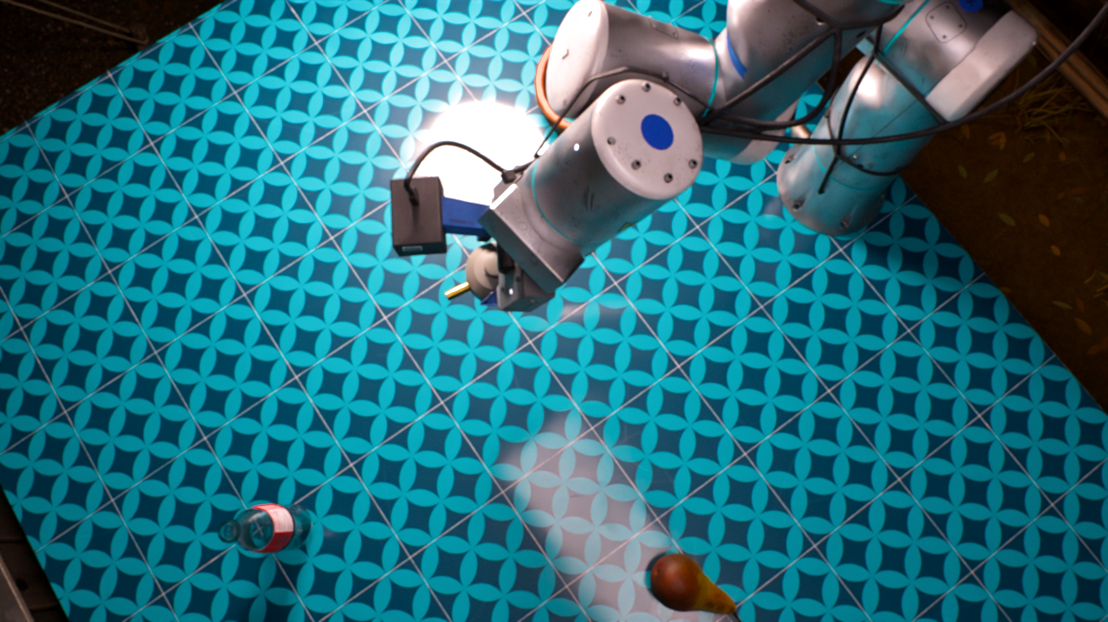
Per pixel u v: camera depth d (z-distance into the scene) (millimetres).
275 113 1205
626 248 1142
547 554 1037
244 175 1180
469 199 1165
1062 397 1079
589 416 1082
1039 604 1011
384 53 1229
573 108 655
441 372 1100
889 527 1039
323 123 1200
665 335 1109
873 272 1128
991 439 1066
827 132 993
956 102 777
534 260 708
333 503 1057
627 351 1104
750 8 606
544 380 1095
